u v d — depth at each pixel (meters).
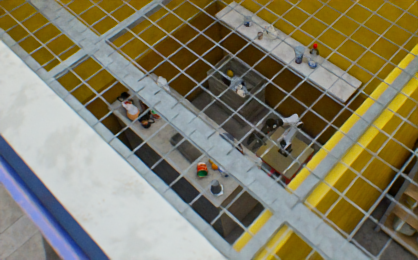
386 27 2.896
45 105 1.696
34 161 1.557
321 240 1.396
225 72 4.750
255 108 4.647
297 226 1.428
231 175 1.551
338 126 4.114
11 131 1.631
